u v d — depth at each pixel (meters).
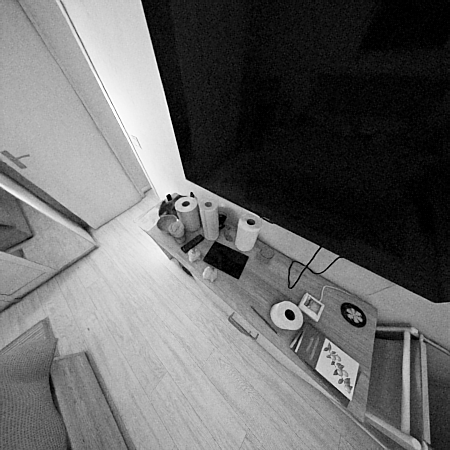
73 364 1.008
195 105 0.391
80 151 1.475
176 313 1.316
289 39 0.215
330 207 0.340
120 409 0.973
